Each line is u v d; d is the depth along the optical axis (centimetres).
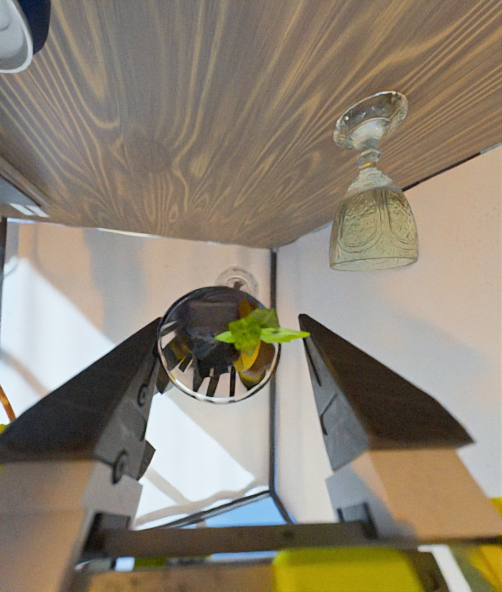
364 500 5.3
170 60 18.5
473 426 29.5
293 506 69.0
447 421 5.3
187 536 5.3
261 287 81.5
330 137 26.7
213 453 73.0
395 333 40.3
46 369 56.9
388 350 41.4
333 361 7.3
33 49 8.4
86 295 61.4
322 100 21.9
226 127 25.4
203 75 19.6
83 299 61.2
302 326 9.7
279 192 40.2
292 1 14.7
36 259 57.4
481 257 29.2
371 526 5.1
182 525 65.7
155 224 57.8
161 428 67.8
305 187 38.3
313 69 19.0
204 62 18.6
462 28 16.1
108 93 21.5
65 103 22.6
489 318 28.2
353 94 21.2
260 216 51.4
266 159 31.0
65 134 26.9
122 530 5.4
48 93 21.6
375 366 7.1
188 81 20.2
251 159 31.0
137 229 62.0
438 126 24.9
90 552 5.1
